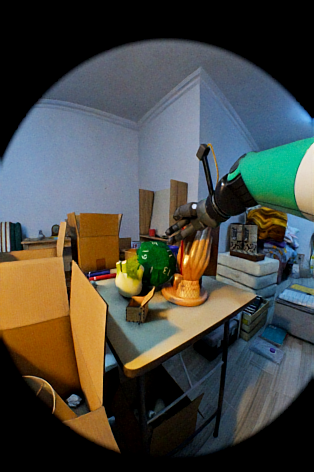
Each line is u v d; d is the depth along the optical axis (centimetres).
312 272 317.8
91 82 180.7
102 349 26.2
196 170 195.5
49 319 49.9
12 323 42.8
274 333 146.0
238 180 26.6
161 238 221.7
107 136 267.9
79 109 230.4
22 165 198.2
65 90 185.4
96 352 29.0
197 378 108.9
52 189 228.6
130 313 42.2
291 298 148.8
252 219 265.7
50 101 197.5
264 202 20.4
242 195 28.4
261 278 185.8
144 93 210.4
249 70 153.1
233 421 78.3
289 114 218.5
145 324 41.8
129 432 59.8
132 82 188.6
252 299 56.5
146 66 163.1
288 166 13.7
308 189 11.4
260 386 98.9
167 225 235.1
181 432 61.9
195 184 198.5
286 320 150.5
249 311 150.4
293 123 239.7
